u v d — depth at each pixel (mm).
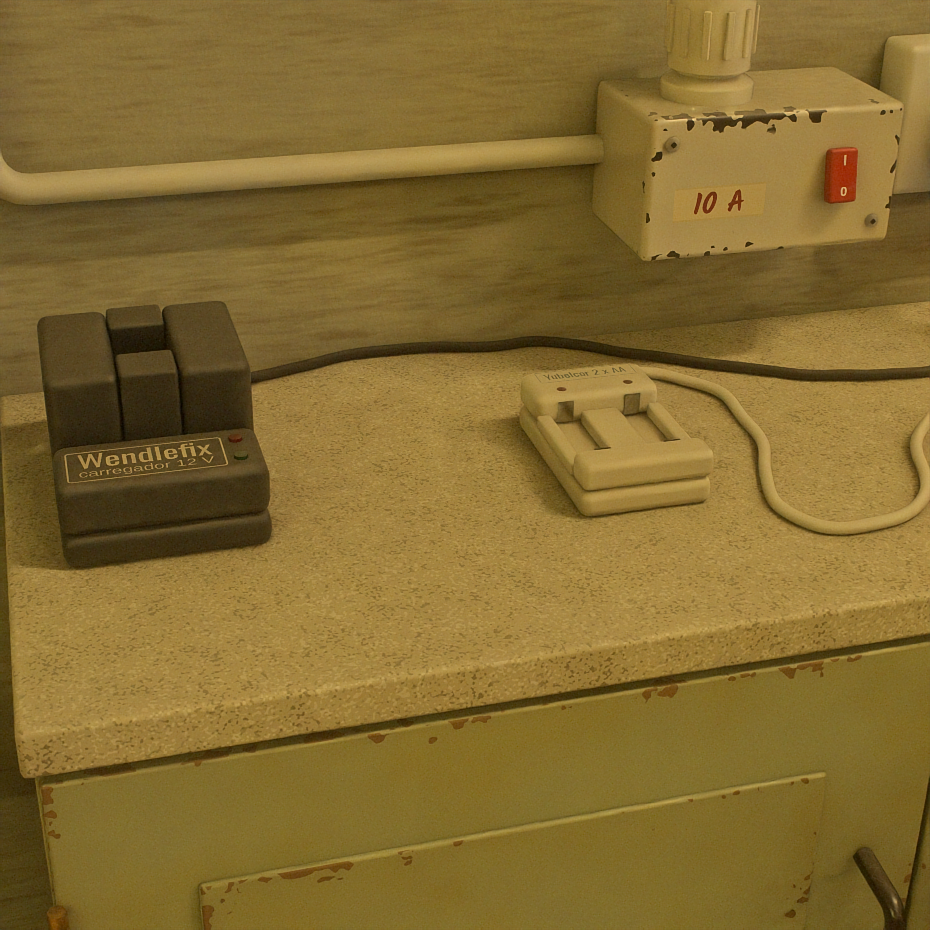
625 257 897
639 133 791
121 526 673
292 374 856
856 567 688
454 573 680
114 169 782
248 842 631
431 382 850
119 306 829
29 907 991
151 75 779
